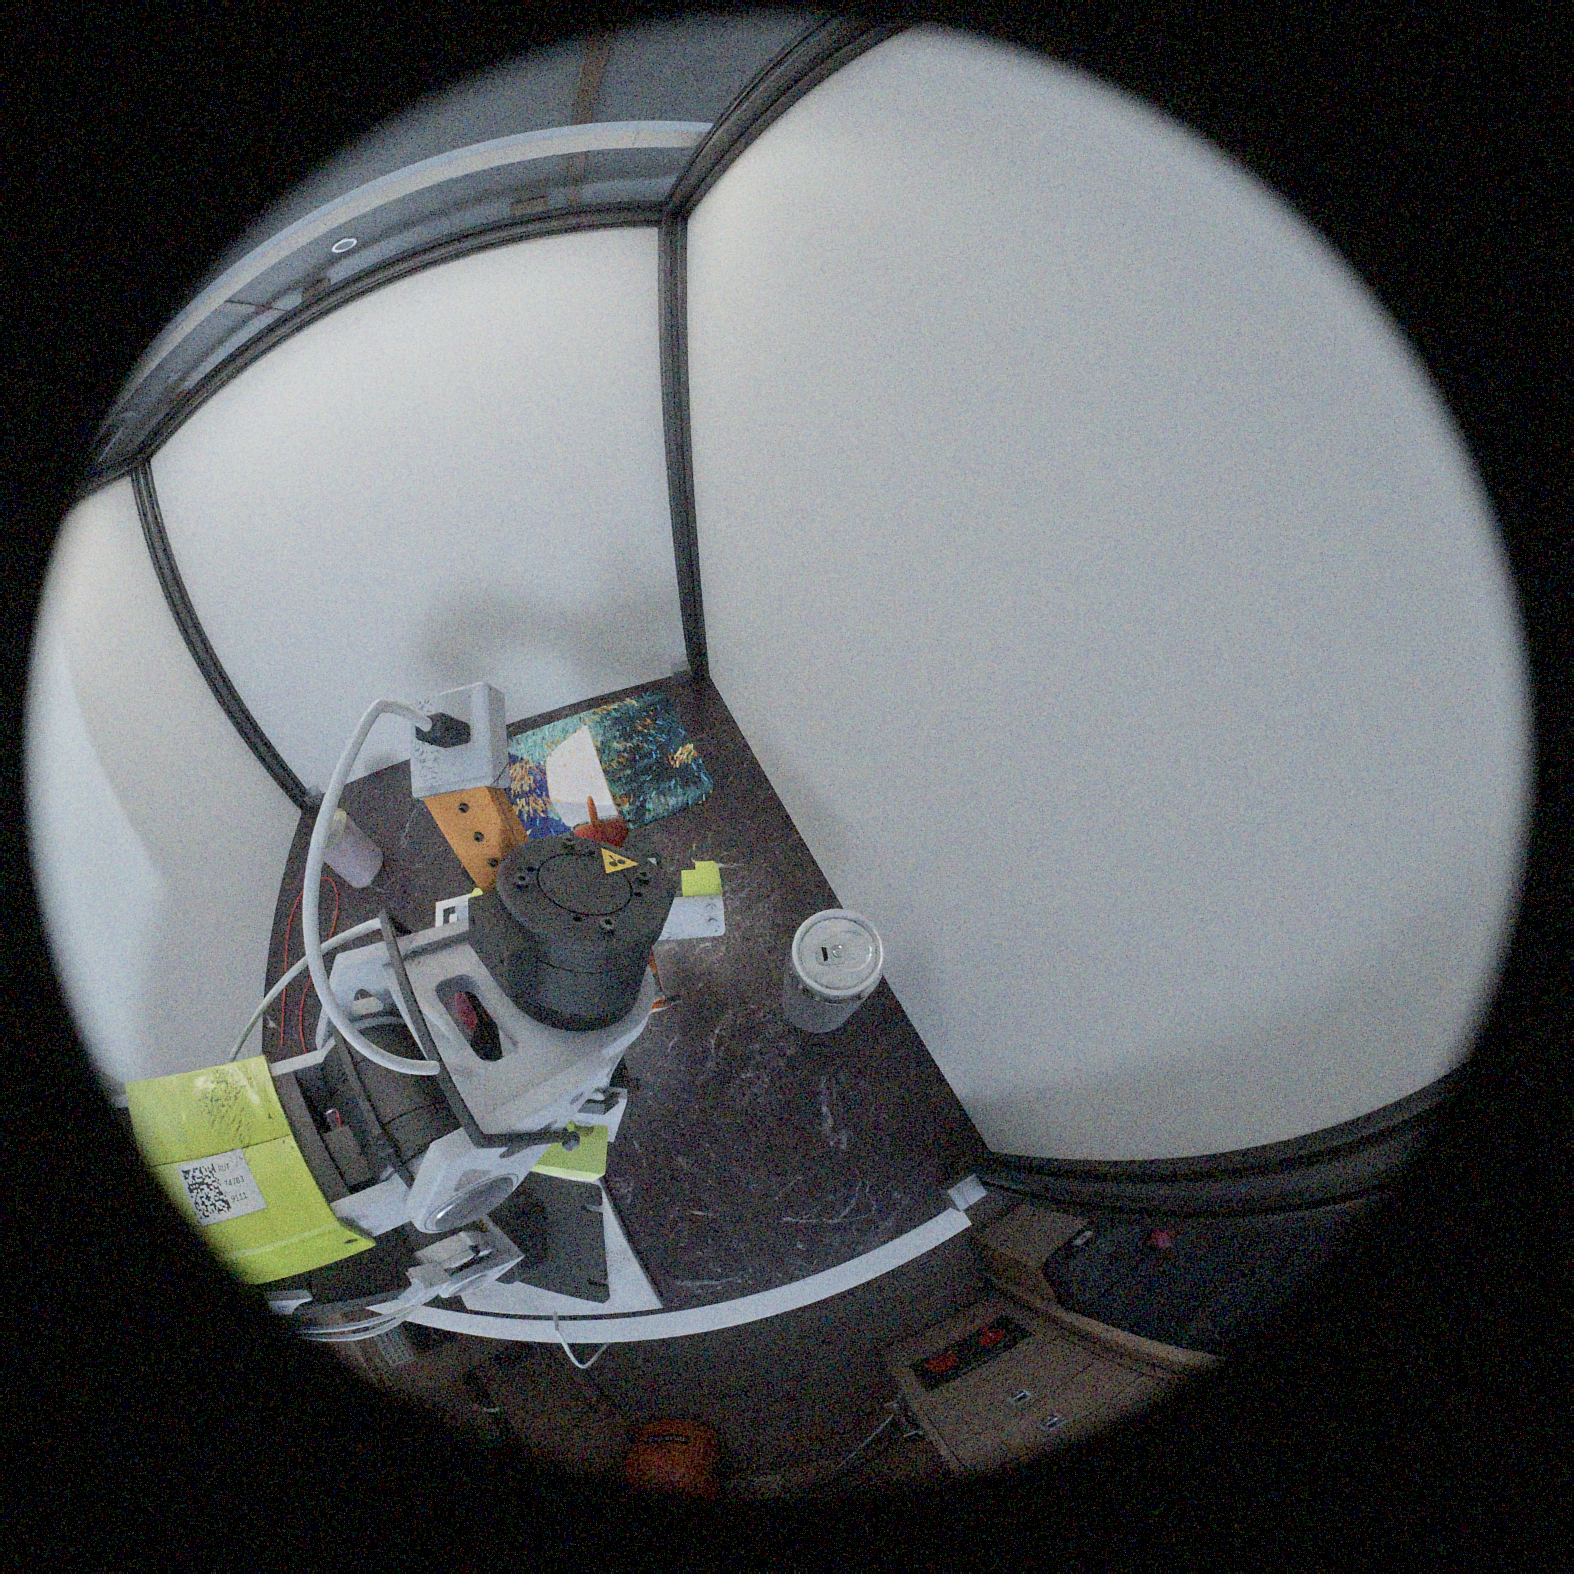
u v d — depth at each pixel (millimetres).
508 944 93
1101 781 132
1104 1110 135
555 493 442
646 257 257
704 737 616
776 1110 293
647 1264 173
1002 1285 370
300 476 225
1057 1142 169
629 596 592
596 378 359
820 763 384
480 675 557
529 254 195
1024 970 193
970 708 191
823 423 212
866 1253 190
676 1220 211
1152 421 67
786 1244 199
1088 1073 148
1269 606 58
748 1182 243
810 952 258
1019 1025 202
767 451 286
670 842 491
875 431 177
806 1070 320
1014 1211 571
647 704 662
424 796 115
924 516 174
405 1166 51
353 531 322
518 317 256
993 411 115
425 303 178
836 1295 468
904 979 341
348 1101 57
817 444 226
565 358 323
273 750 394
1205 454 57
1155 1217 62
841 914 273
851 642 274
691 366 365
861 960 253
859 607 252
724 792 546
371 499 312
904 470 173
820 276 144
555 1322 94
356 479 283
